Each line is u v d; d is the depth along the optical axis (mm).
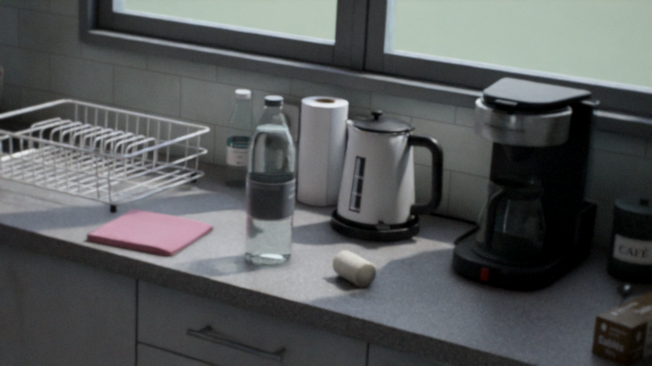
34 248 2383
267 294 2131
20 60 3130
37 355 2501
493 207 2174
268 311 2138
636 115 2398
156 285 2304
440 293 2174
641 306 1988
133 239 2324
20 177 2637
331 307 2085
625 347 1914
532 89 2237
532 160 2325
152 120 2963
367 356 2111
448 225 2547
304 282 2191
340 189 2484
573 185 2291
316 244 2390
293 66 2702
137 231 2372
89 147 2893
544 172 2317
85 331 2420
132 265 2269
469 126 2556
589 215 2346
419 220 2495
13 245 2410
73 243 2329
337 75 2652
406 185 2435
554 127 2151
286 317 2122
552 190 2316
